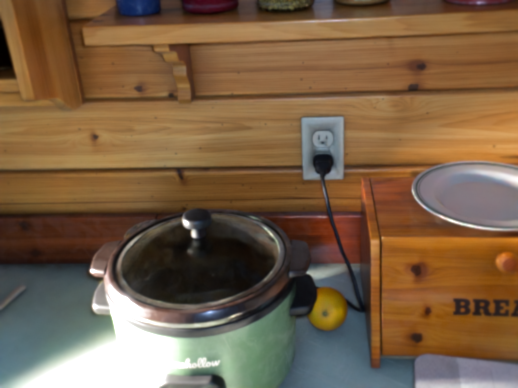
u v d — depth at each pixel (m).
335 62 0.960
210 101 1.006
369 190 0.956
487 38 0.927
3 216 1.123
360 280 1.057
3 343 0.966
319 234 1.078
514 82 0.952
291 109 1.000
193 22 0.782
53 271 1.133
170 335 0.714
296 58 0.962
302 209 1.081
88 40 0.796
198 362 0.732
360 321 0.962
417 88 0.968
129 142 1.050
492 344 0.846
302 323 0.965
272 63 0.968
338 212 1.070
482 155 1.009
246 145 1.035
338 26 0.762
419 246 0.829
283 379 0.821
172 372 0.745
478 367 0.754
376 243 0.832
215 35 0.779
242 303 0.717
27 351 0.945
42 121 1.046
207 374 0.742
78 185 1.096
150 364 0.753
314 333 0.943
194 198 1.089
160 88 1.002
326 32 0.766
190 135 1.035
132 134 1.043
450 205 0.891
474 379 0.737
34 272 1.134
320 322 0.912
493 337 0.844
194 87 0.996
